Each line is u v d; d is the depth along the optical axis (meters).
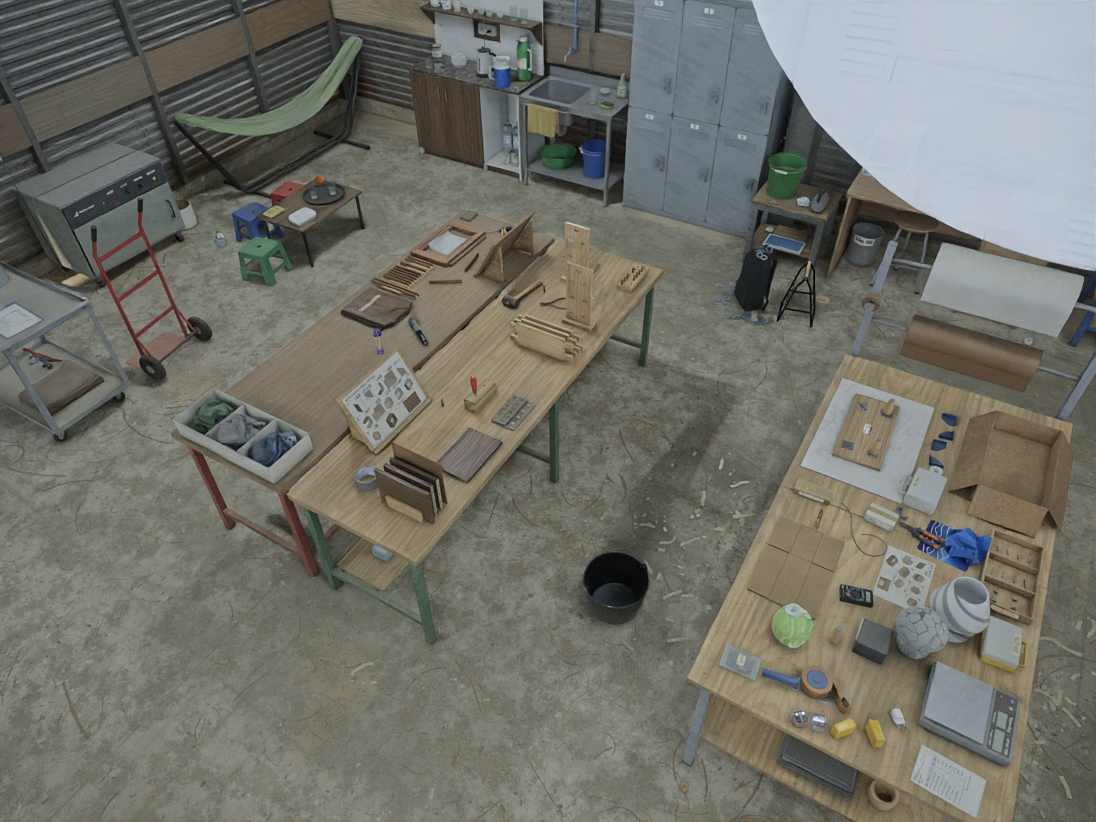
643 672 3.821
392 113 8.489
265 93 7.794
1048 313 3.589
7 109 5.791
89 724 3.688
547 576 4.231
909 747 2.754
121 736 3.644
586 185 7.058
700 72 5.981
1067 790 3.405
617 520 4.500
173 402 5.294
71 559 4.372
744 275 5.860
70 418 5.017
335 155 7.940
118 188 6.069
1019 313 3.653
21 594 4.214
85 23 6.127
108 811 3.408
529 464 4.827
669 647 3.916
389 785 3.459
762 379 5.362
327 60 8.361
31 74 5.942
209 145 7.471
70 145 6.364
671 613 4.055
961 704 2.799
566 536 4.423
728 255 6.488
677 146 6.450
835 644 3.030
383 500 3.629
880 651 2.937
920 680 2.931
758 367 5.454
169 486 4.748
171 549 4.408
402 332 4.547
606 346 5.651
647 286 4.841
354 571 4.060
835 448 3.761
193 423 3.954
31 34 5.852
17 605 4.165
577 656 3.888
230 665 3.888
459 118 7.385
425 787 3.450
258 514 4.578
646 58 6.137
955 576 3.258
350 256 6.574
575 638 3.960
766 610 3.154
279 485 3.708
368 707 3.718
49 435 5.085
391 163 7.795
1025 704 2.861
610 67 6.846
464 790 3.438
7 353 4.470
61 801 3.443
